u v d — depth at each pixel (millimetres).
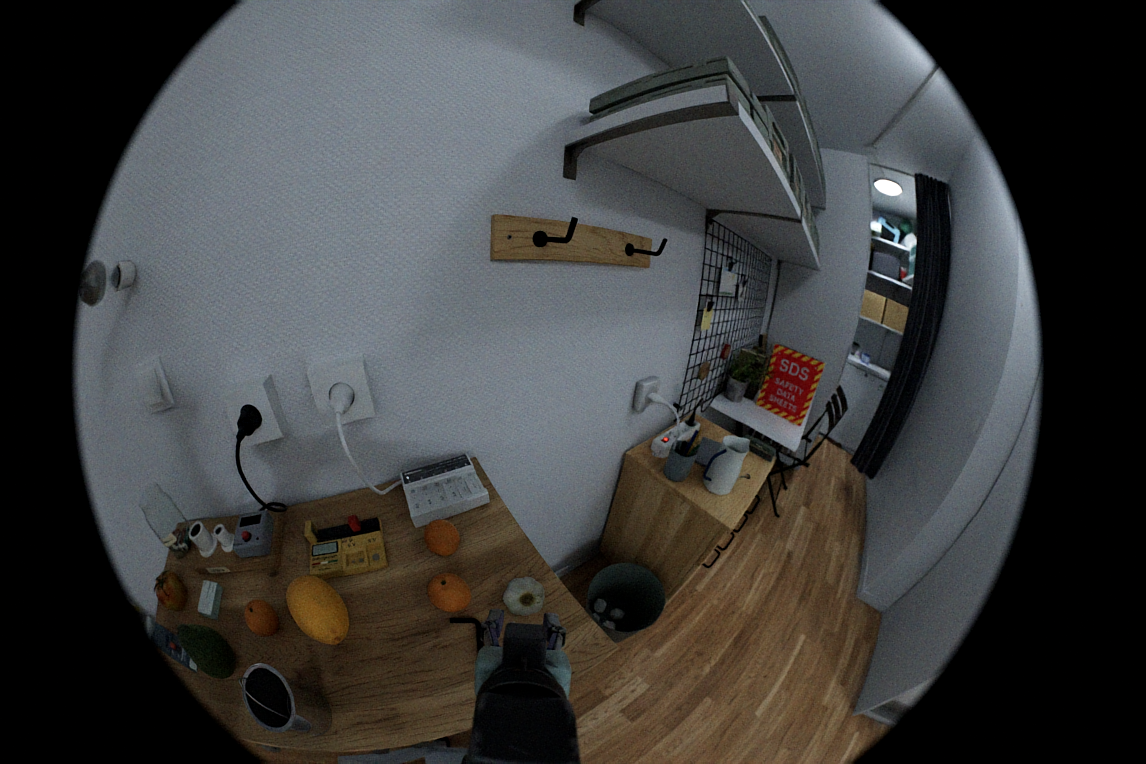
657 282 653
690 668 554
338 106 170
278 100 104
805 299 1263
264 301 219
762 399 1079
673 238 632
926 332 637
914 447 651
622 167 465
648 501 787
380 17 107
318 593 155
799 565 847
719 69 158
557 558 916
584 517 889
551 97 327
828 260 1059
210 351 172
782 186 324
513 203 384
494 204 368
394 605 220
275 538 214
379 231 291
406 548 301
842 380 1669
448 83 237
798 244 720
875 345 1640
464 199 340
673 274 682
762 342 1456
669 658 614
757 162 278
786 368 957
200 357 160
